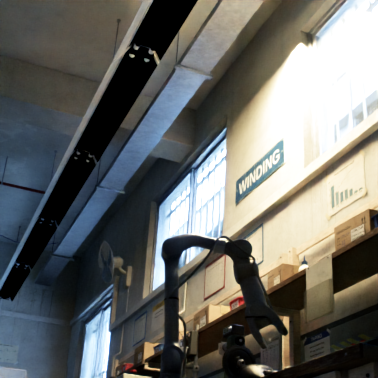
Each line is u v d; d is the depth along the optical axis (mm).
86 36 4645
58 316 8111
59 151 6122
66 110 4906
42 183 6728
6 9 4436
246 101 4419
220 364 3880
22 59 4916
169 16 3277
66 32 4618
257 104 4233
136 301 5773
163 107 4535
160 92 4395
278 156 3763
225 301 4014
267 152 3913
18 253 6250
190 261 4621
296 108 3700
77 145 4486
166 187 5780
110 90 3862
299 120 3632
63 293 8254
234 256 2102
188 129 5279
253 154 4115
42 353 7853
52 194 5216
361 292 2751
